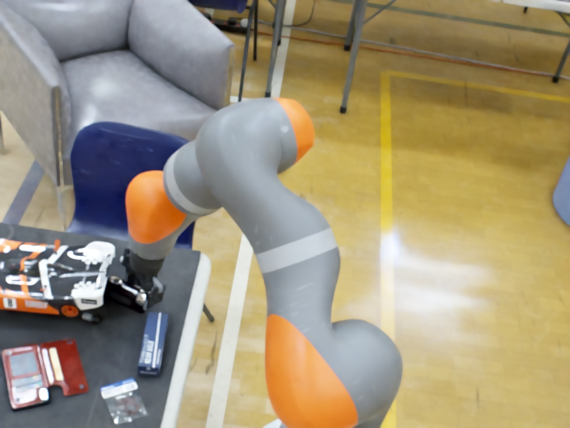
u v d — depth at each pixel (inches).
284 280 52.84
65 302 70.59
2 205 127.19
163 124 118.94
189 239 98.44
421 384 110.70
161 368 71.29
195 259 81.79
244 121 52.50
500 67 179.16
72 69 123.36
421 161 149.29
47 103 105.93
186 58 120.36
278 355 52.23
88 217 99.47
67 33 123.35
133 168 95.93
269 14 184.70
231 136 51.97
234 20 176.07
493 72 177.13
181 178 59.01
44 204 128.51
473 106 165.69
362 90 165.18
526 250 134.15
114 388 69.07
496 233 136.49
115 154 95.48
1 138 134.16
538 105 169.04
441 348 115.97
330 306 53.04
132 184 65.65
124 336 73.46
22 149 138.08
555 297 126.62
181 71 121.90
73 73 122.41
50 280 72.05
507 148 155.81
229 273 122.05
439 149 152.84
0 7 116.34
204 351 110.47
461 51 182.50
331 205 136.79
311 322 51.96
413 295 123.23
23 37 110.96
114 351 72.07
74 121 115.14
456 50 182.57
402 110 161.39
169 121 119.41
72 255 74.57
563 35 194.44
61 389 68.45
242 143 52.03
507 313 122.76
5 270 72.17
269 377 52.85
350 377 51.63
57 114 106.20
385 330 117.20
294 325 52.03
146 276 72.25
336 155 147.53
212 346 111.28
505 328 120.39
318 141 150.11
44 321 73.64
